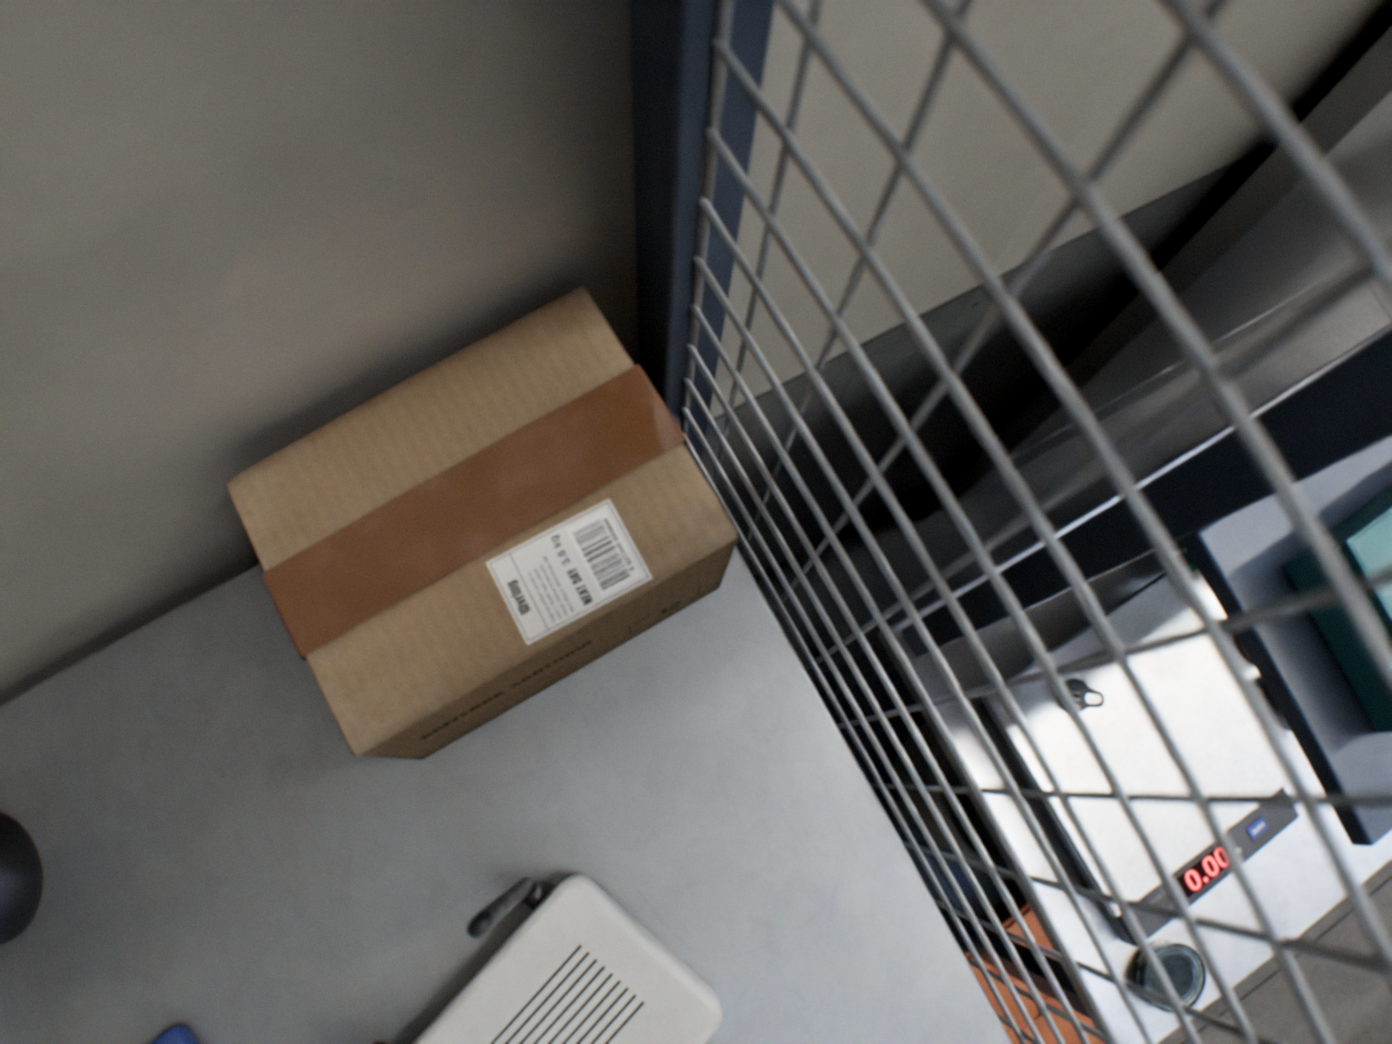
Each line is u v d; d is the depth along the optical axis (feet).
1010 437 5.602
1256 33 2.072
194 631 1.926
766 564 6.238
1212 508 1.636
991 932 5.019
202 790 1.849
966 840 5.872
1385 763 1.609
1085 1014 3.705
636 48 1.117
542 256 1.530
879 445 4.485
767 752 1.876
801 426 1.407
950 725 3.634
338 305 1.362
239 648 1.918
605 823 1.843
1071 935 3.442
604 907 1.699
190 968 1.764
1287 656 1.659
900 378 3.498
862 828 1.842
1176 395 7.145
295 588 1.479
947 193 2.113
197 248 1.095
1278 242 3.752
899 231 2.186
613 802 1.852
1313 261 5.007
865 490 1.311
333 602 1.475
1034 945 1.532
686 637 1.930
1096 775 3.357
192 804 1.842
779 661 1.919
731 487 2.057
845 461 4.418
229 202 1.056
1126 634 3.481
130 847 1.819
